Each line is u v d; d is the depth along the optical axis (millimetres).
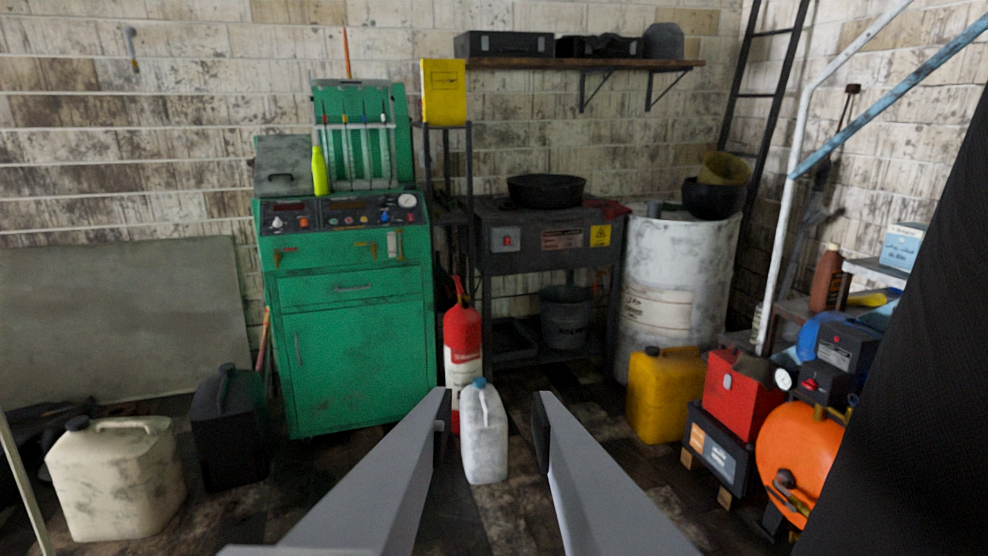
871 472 117
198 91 2281
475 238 2350
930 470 100
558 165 2862
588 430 2274
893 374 114
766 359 1741
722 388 1859
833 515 131
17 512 1861
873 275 1478
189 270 2486
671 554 70
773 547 1687
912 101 2084
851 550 121
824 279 1710
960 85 1924
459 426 2199
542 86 2698
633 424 2265
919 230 1407
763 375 1713
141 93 2227
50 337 2391
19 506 1888
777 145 2735
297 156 2098
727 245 2310
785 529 1722
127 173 2305
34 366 2400
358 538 70
